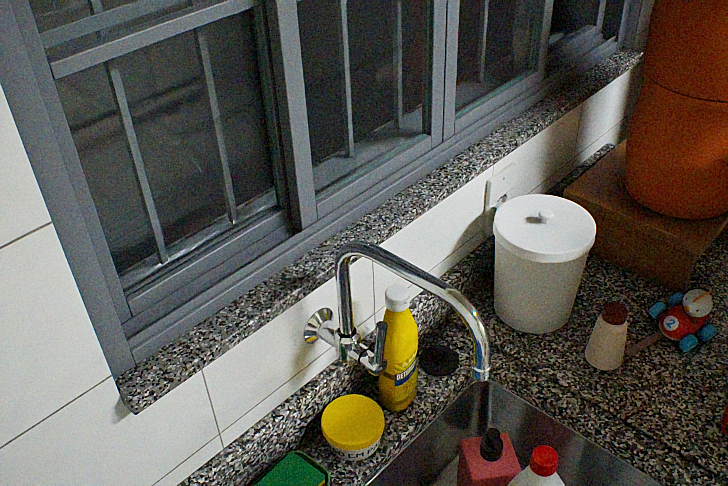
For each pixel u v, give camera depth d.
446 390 1.093
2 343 0.607
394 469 1.045
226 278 0.831
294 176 0.858
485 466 1.032
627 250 1.282
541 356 1.141
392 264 0.758
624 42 1.415
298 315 0.921
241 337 0.815
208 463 0.897
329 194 0.926
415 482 1.114
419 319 1.140
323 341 0.991
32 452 0.680
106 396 0.725
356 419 0.995
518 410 1.127
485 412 1.182
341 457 0.995
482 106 1.116
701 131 1.092
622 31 1.385
